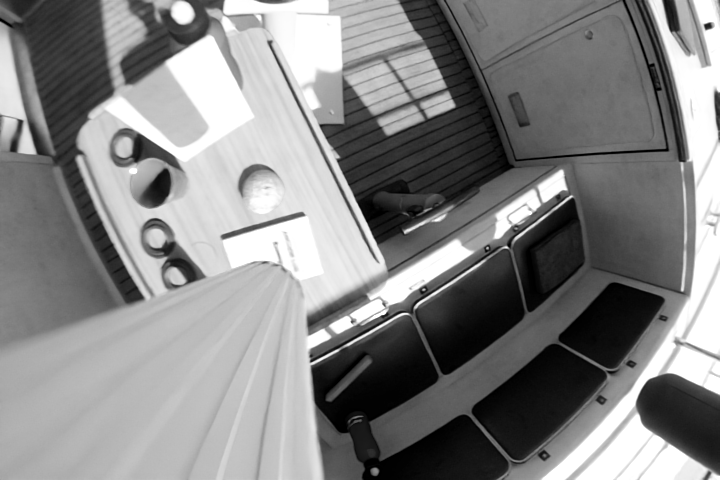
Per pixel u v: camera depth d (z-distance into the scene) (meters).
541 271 0.899
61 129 0.847
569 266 0.940
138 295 1.046
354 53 1.141
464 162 1.340
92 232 0.956
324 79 1.117
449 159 1.318
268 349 0.060
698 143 0.508
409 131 1.251
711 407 0.298
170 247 0.446
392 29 1.163
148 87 0.252
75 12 0.756
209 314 0.058
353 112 1.179
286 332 0.079
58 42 0.760
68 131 0.860
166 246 0.443
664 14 0.409
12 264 0.524
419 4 1.174
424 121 1.262
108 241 0.983
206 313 0.057
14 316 0.470
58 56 0.775
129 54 0.891
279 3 0.512
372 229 1.270
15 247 0.555
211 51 0.271
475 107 1.318
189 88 0.301
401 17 1.164
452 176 1.333
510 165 1.420
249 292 0.093
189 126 0.367
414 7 1.171
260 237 0.479
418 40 1.200
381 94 1.197
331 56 1.108
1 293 0.450
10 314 0.458
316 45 1.085
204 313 0.055
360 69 1.158
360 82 1.167
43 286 0.631
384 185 1.256
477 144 1.346
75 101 0.849
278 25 0.675
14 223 0.574
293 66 1.077
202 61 0.276
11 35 0.650
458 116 1.301
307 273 0.508
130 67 0.904
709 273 0.685
